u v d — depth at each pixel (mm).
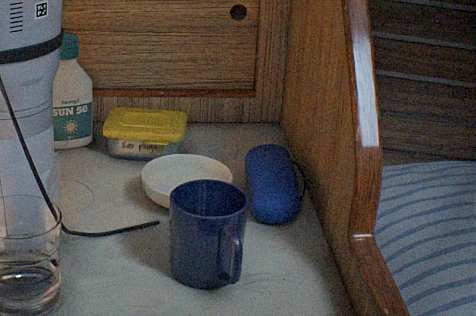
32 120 840
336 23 910
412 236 941
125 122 1113
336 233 892
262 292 838
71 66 1102
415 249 915
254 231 950
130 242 925
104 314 801
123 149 1104
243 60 1209
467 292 816
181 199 872
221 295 833
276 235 941
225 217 809
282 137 1184
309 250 911
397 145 1310
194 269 834
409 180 1070
